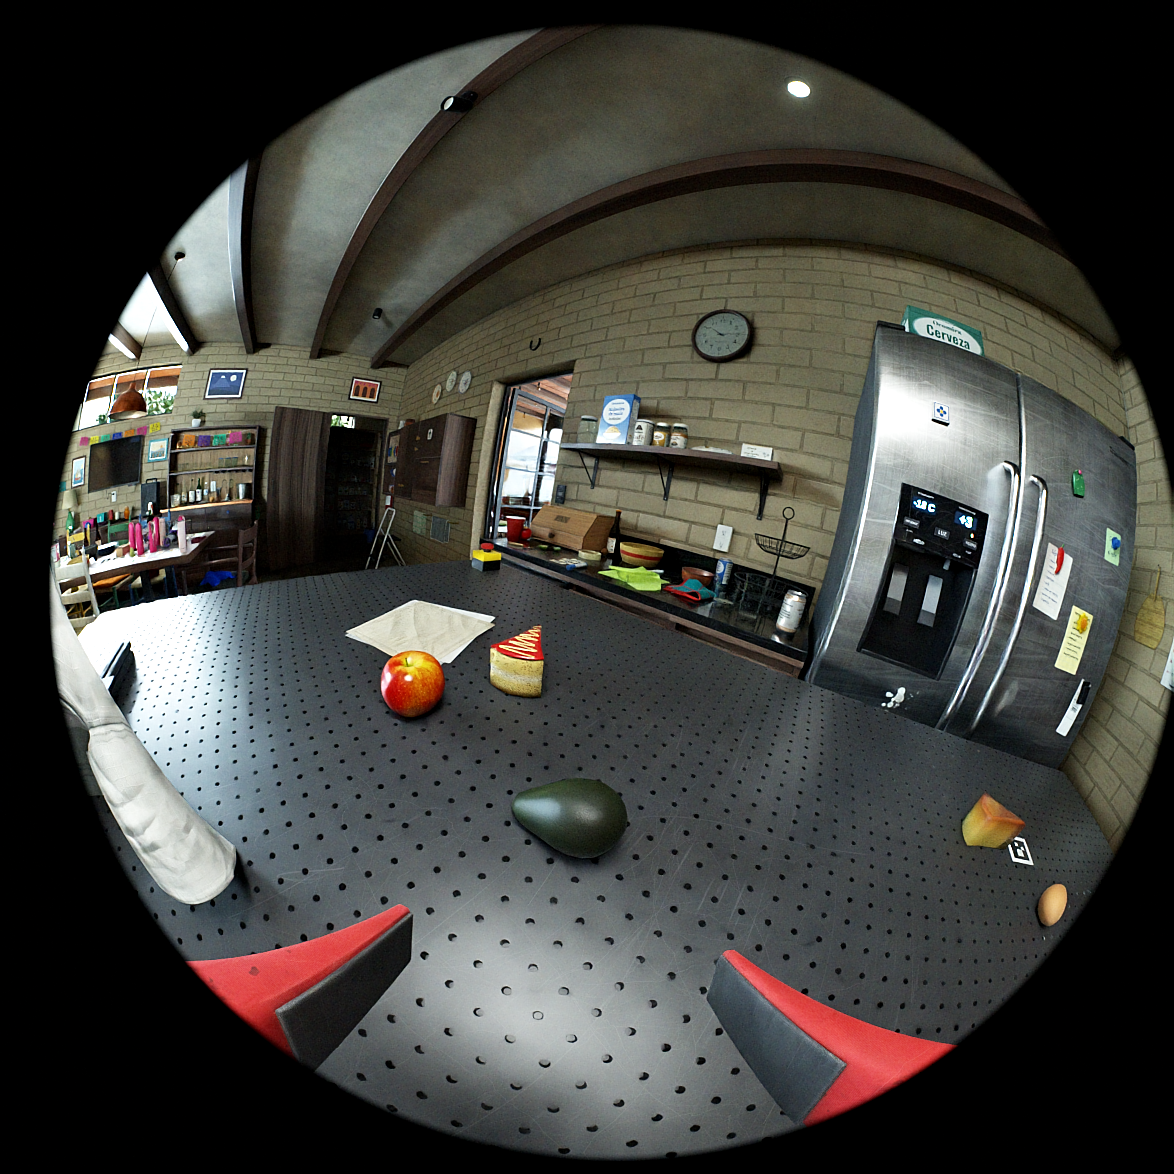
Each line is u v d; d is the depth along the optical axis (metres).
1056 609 0.254
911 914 0.108
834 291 0.855
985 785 0.231
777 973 0.101
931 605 0.518
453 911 0.132
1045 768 0.194
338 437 4.341
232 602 0.366
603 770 0.305
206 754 0.118
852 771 0.319
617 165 0.610
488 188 0.712
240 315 0.763
